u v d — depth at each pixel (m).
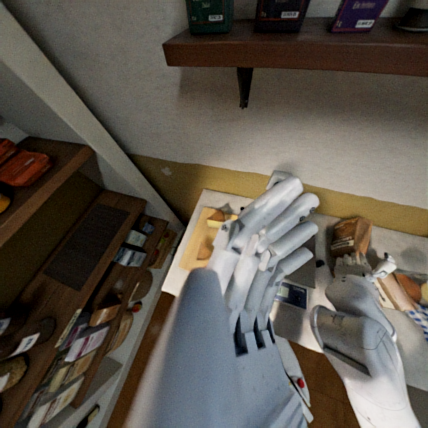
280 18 0.143
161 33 0.255
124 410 0.950
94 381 0.791
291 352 0.767
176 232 1.421
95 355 0.727
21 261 0.558
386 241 0.541
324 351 0.222
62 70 0.376
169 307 1.232
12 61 0.250
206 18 0.159
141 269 0.925
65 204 0.660
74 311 0.521
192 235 0.589
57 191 0.617
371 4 0.121
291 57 0.145
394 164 0.339
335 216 0.617
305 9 0.133
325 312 0.242
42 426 0.543
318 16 0.189
